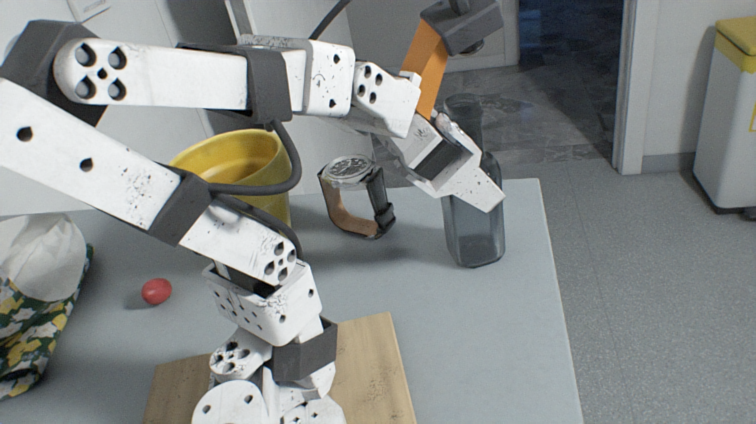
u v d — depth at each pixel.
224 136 0.498
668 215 1.835
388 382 0.350
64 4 0.815
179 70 0.198
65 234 0.537
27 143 0.166
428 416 0.337
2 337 0.428
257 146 0.500
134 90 0.187
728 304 1.493
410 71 0.330
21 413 0.395
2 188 0.693
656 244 1.732
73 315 0.477
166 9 1.076
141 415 0.375
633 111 1.920
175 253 0.528
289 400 0.312
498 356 0.365
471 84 2.997
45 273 0.511
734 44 1.581
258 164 0.506
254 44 0.269
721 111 1.689
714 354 1.374
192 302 0.464
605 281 1.639
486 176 0.376
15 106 0.162
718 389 1.296
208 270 0.291
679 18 1.741
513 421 0.324
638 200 1.927
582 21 3.516
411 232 0.492
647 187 1.980
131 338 0.440
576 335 1.495
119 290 0.495
